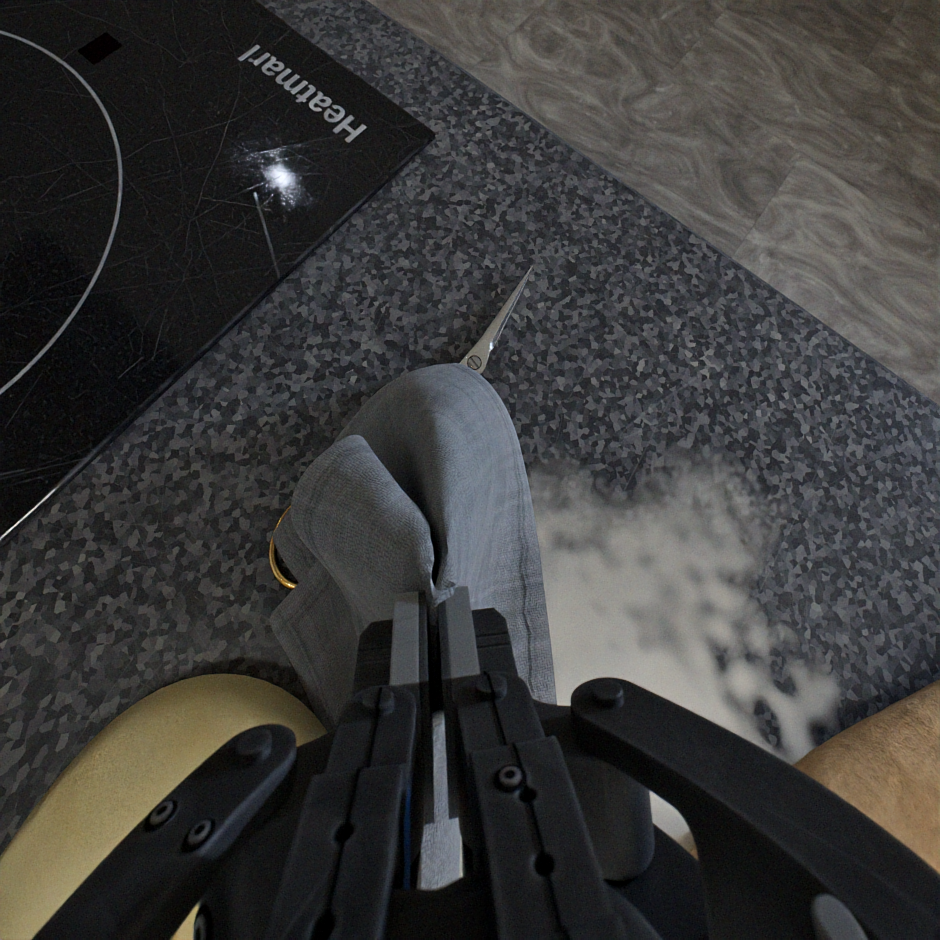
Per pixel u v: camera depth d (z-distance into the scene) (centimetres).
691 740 11.5
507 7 167.0
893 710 26.6
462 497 21.0
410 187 36.4
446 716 13.5
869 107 165.1
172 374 30.1
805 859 9.8
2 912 19.7
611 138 152.2
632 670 27.3
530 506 29.5
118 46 37.7
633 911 9.4
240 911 11.2
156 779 20.4
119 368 29.9
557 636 27.6
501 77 156.7
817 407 33.3
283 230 33.8
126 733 21.1
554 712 13.0
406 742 11.8
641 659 27.5
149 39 38.2
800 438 32.5
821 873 9.7
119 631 26.0
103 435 28.6
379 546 18.5
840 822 10.2
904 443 33.0
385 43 40.8
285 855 11.4
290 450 29.8
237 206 34.1
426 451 22.7
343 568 19.6
